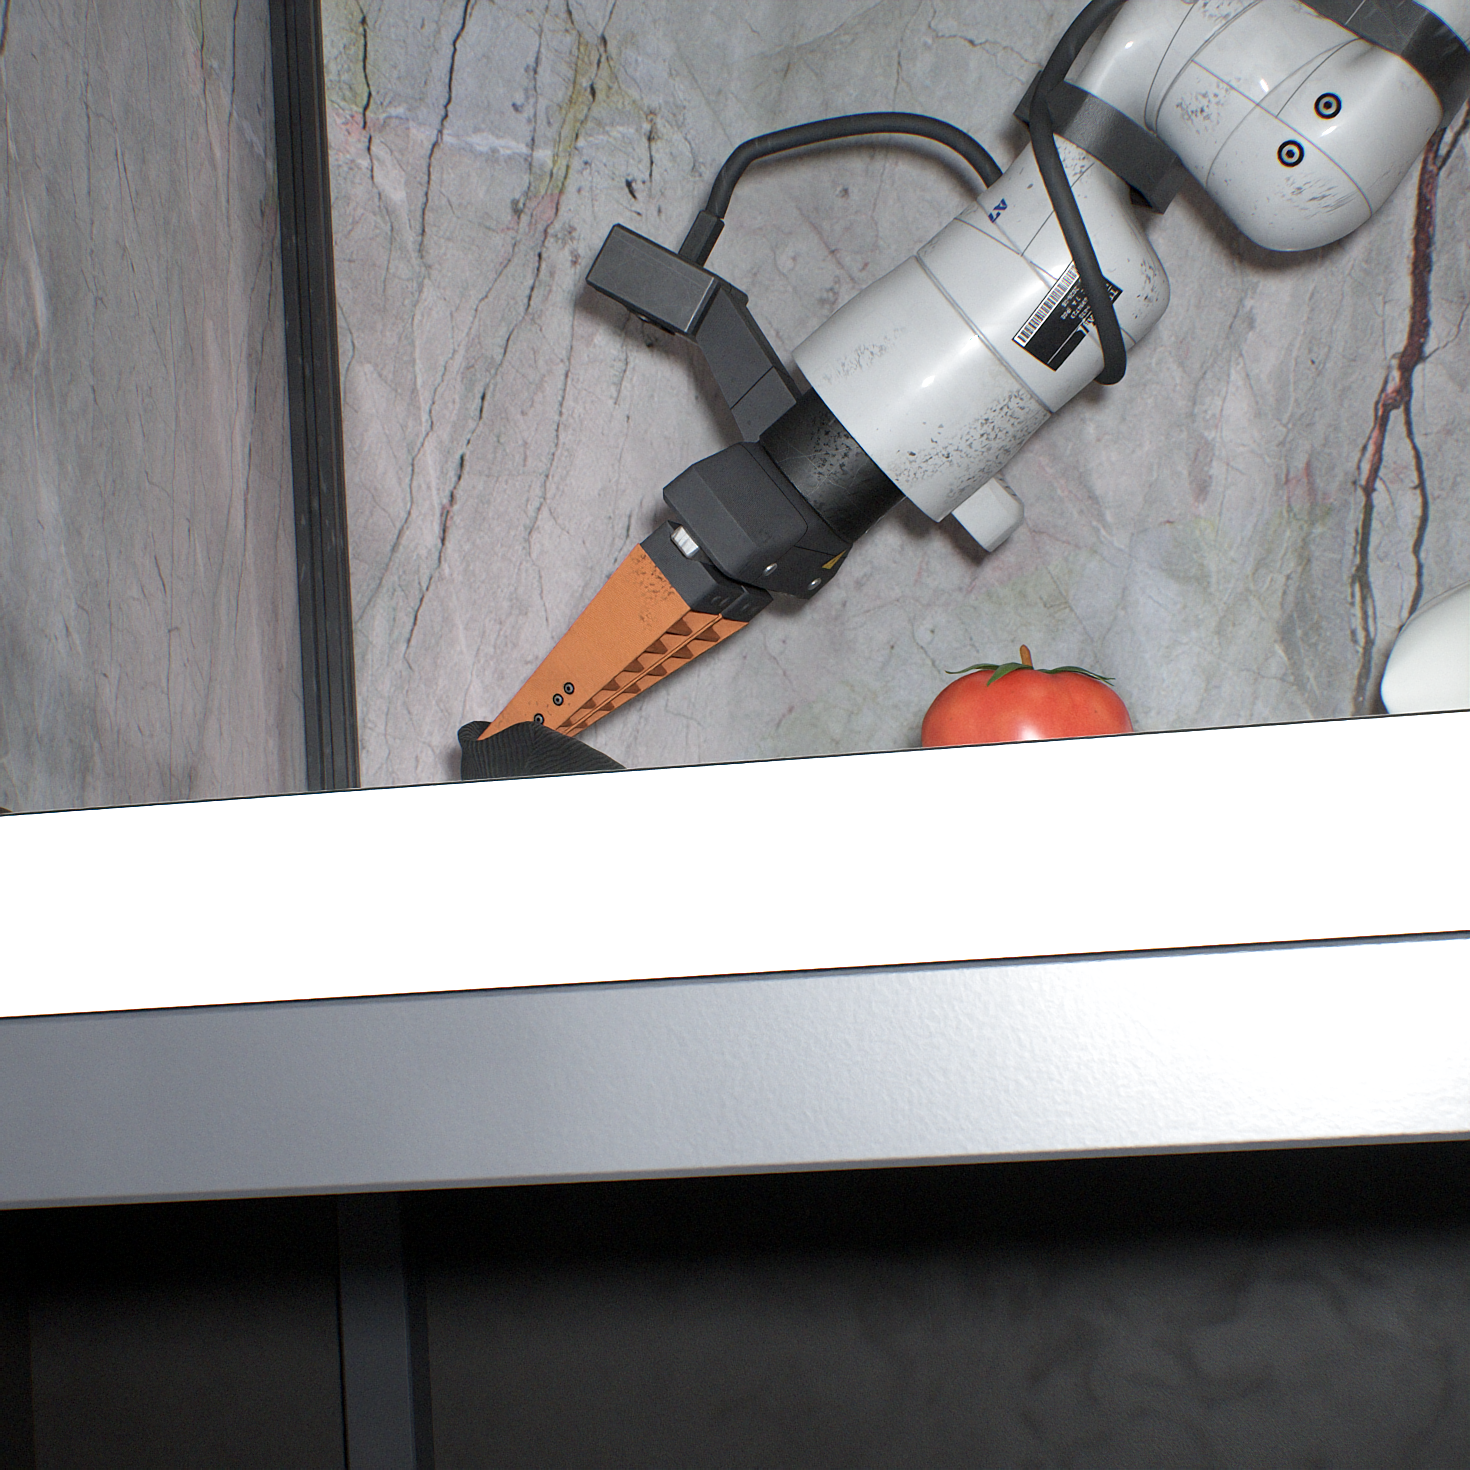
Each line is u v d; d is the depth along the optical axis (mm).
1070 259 933
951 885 450
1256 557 1305
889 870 452
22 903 476
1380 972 448
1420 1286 1320
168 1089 480
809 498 964
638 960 458
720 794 457
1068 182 927
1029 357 942
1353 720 443
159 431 1199
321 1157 475
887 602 1332
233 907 470
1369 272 1304
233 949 469
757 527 941
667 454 1354
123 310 1170
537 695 994
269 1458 1411
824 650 1336
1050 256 933
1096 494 1319
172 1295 1425
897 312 947
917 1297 1360
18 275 1069
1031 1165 1354
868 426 945
